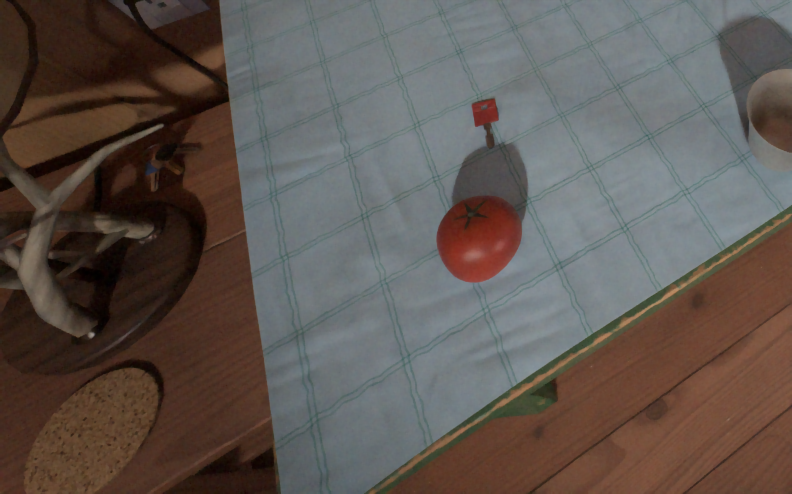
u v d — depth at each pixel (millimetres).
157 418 513
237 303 571
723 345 1035
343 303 406
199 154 679
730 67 534
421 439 354
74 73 670
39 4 596
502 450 941
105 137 751
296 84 529
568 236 434
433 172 470
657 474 918
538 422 965
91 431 504
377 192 459
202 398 521
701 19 572
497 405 366
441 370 378
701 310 1074
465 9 586
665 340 1042
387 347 387
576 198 454
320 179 467
